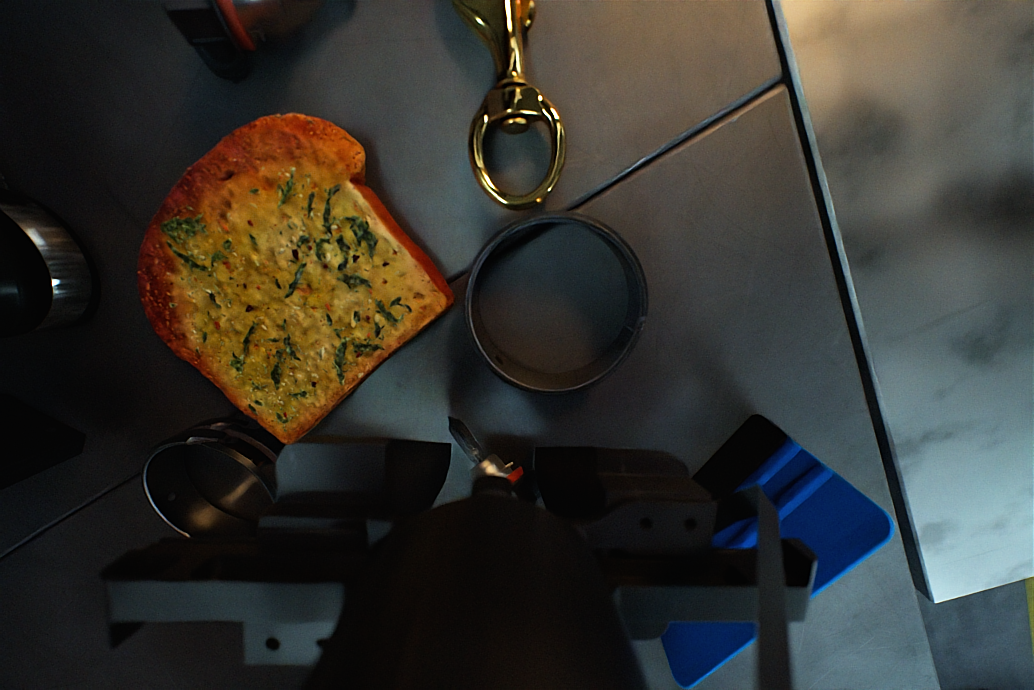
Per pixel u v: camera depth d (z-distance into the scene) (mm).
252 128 124
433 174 137
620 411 170
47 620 255
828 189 147
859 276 158
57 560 230
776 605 61
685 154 131
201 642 255
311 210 132
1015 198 144
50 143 140
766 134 127
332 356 154
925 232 150
